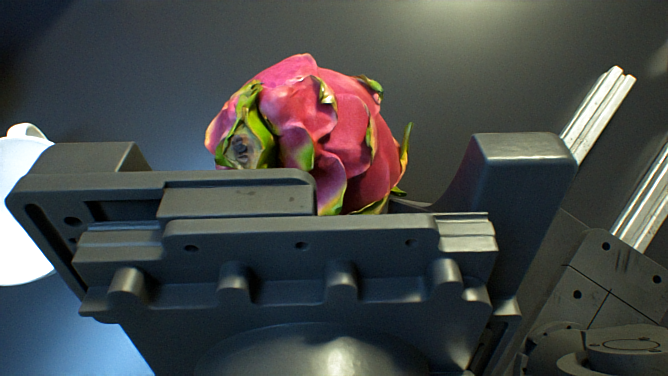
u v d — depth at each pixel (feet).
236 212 0.268
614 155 1.163
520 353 0.963
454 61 1.191
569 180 0.310
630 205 1.121
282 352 0.277
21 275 0.951
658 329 0.722
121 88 1.165
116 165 0.297
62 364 1.068
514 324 0.412
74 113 1.154
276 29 1.195
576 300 0.991
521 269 0.386
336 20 1.202
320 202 0.512
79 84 1.165
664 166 1.099
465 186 0.341
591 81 1.190
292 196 0.277
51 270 0.900
